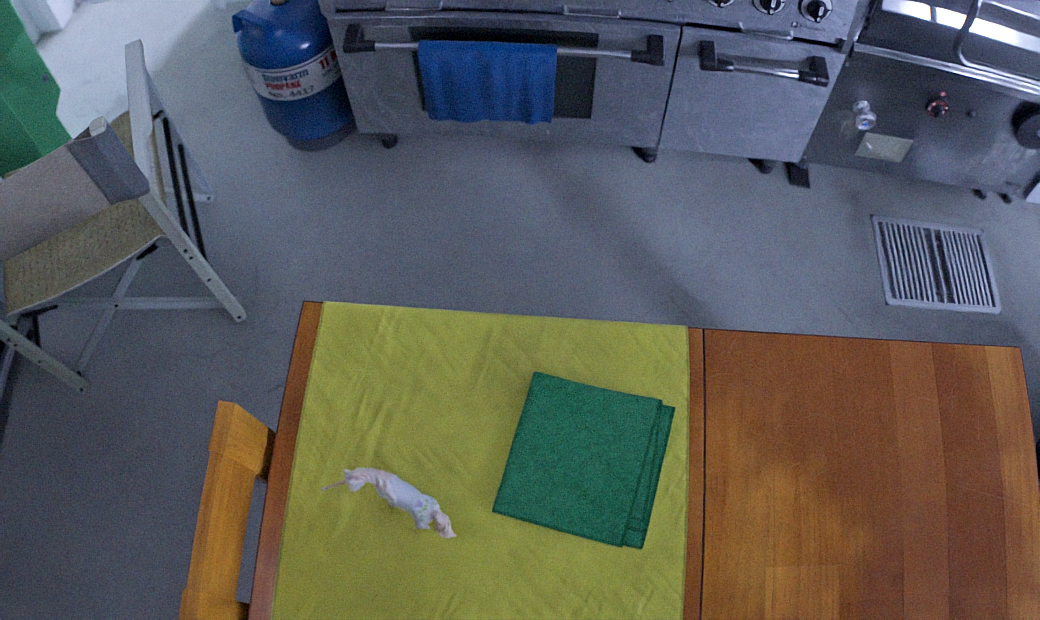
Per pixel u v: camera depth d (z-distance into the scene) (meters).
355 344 0.954
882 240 2.052
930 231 1.939
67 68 2.330
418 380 0.931
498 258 1.899
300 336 0.961
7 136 1.677
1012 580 0.775
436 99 1.667
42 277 1.402
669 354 0.943
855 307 1.826
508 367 0.938
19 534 1.535
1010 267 1.880
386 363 0.942
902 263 1.886
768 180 2.011
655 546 0.831
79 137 1.064
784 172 2.025
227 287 1.871
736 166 2.032
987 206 1.983
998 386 0.908
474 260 1.897
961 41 1.252
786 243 1.915
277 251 1.919
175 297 1.684
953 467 0.857
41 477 1.613
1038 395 1.687
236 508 0.816
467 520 0.848
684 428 0.897
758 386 0.921
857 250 1.907
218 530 0.772
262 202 1.994
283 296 1.856
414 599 0.804
